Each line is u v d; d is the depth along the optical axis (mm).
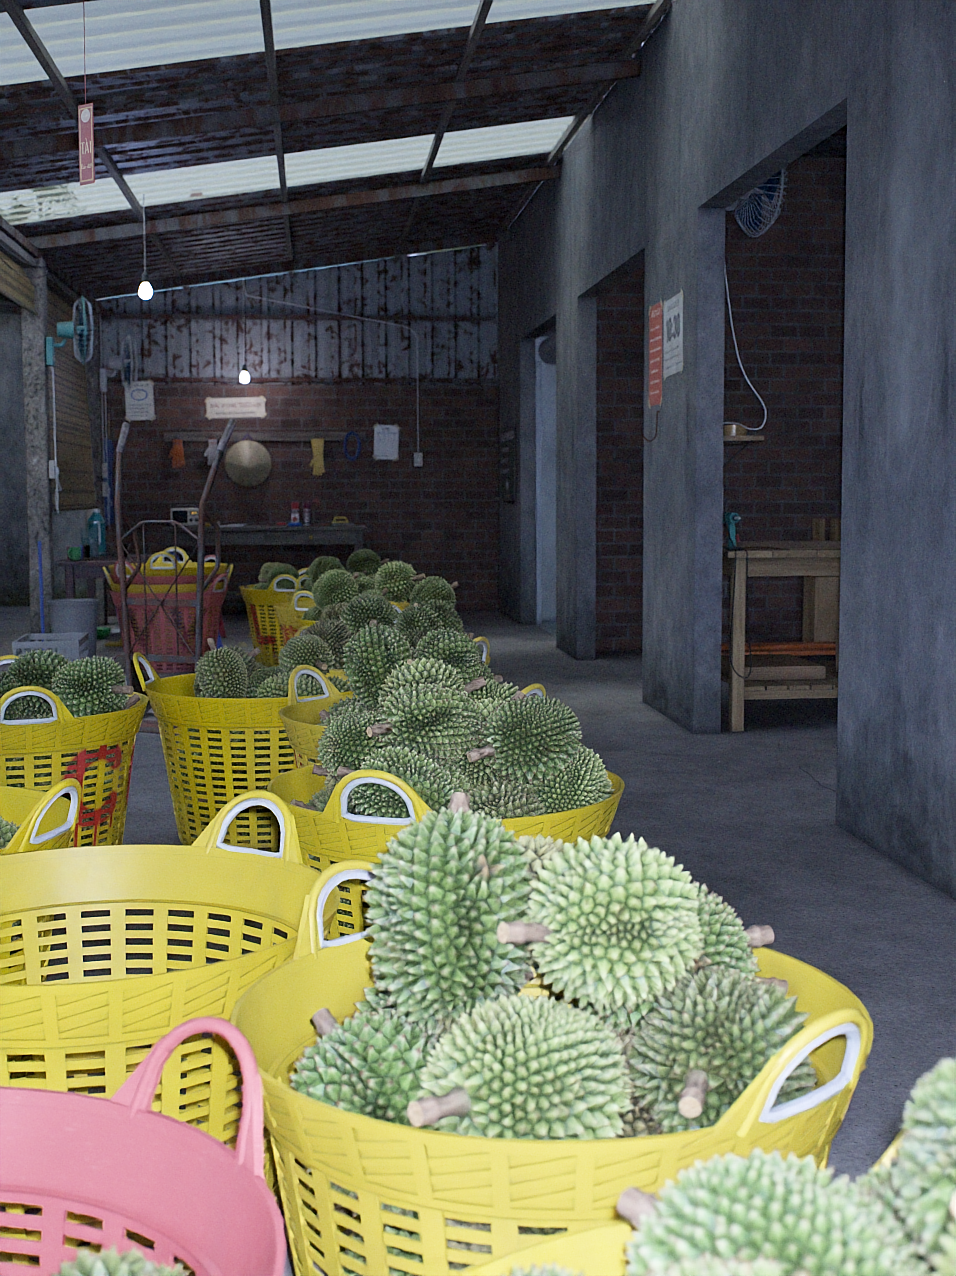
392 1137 1348
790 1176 938
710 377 6312
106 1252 1147
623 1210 1041
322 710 3823
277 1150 1563
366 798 2631
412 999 1484
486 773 2877
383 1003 1784
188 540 12263
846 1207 934
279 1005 1769
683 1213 945
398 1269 1528
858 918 3650
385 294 12870
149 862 2420
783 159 5333
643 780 5419
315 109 7122
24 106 6635
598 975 1422
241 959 1836
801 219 9675
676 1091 1398
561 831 2688
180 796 4364
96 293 11706
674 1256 925
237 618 12529
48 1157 1405
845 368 4537
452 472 13018
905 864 4126
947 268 3793
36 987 1728
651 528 7195
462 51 6851
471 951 1470
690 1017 1417
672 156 6660
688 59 6349
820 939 3481
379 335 12894
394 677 3021
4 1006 1740
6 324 13758
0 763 3782
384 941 1521
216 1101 1885
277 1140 1510
